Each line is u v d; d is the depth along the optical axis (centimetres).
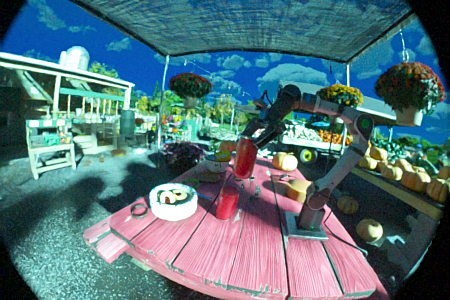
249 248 32.7
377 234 71.2
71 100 384.3
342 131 388.7
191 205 42.2
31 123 118.4
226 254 30.5
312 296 15.7
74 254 55.0
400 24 43.6
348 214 131.0
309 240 33.6
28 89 212.4
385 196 160.3
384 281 34.1
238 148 39.8
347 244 27.9
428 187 36.3
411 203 46.8
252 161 38.7
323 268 22.2
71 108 384.9
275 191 71.2
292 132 417.0
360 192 193.0
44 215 70.9
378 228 74.5
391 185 73.8
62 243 57.5
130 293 46.8
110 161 263.7
